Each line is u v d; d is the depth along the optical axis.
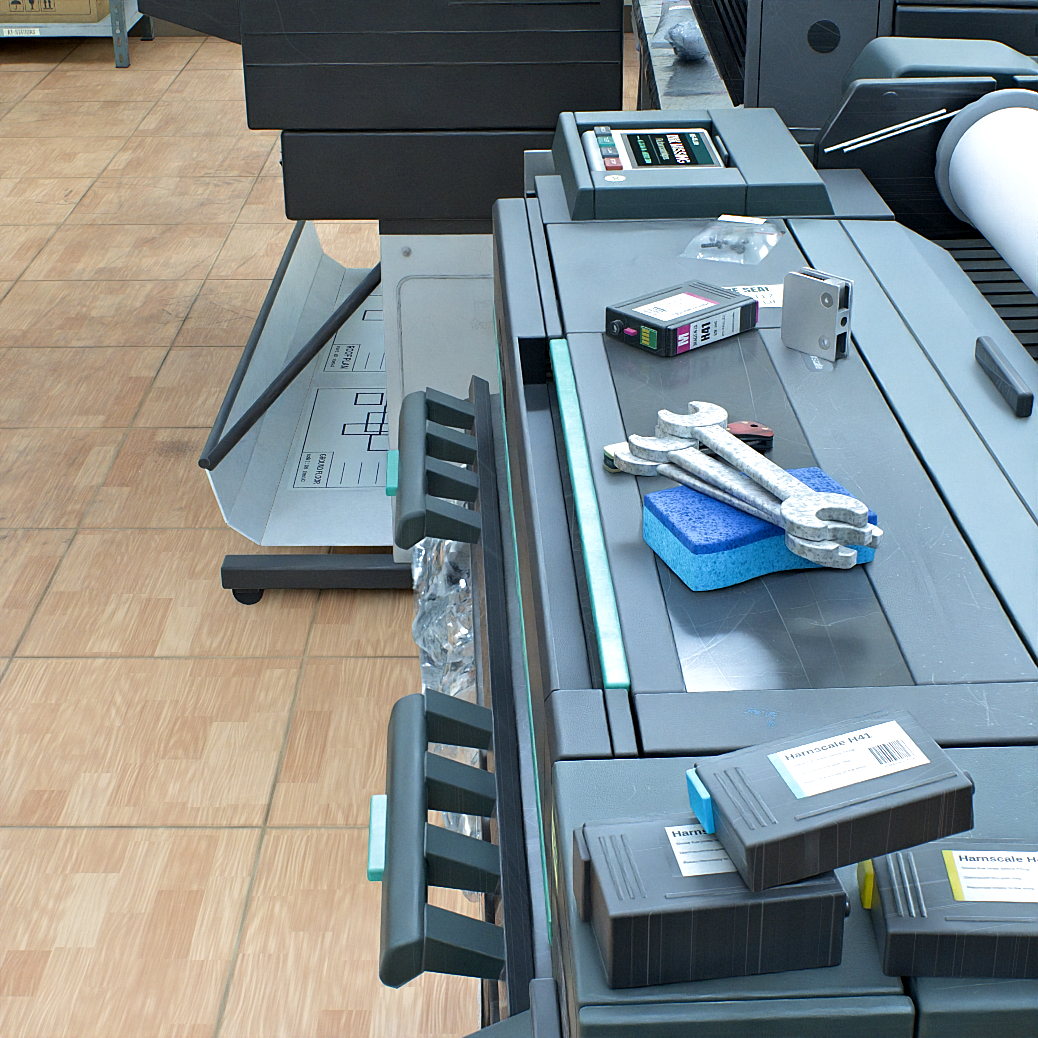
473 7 2.360
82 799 2.311
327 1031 1.932
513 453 1.184
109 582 2.819
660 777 0.787
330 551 2.902
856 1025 0.659
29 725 2.464
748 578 0.941
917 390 1.167
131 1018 1.953
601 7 2.357
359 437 3.085
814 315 1.207
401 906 0.934
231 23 2.468
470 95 2.407
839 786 0.673
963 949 0.665
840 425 1.117
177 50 6.129
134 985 2.000
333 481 2.933
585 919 0.697
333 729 2.447
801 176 1.497
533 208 1.518
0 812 2.288
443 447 1.459
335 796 2.310
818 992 0.667
